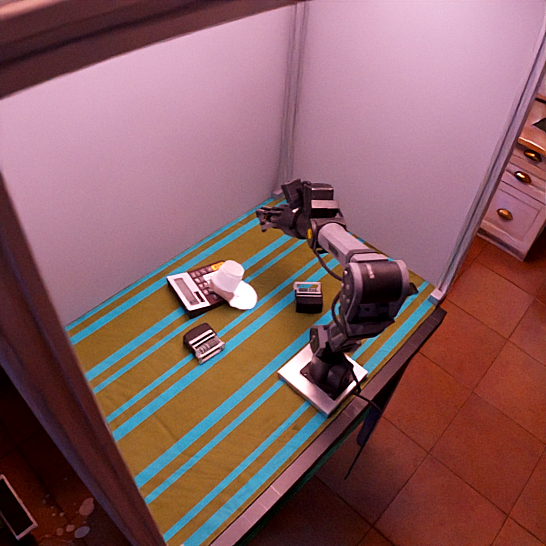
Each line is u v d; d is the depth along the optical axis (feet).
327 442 3.118
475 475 5.932
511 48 2.651
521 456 6.112
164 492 2.831
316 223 3.014
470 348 7.350
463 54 2.895
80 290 3.563
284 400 3.310
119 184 3.295
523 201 7.961
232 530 2.706
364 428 5.876
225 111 3.680
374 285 2.165
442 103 3.192
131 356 3.494
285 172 4.630
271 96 3.986
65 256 3.274
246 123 3.945
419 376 6.971
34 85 0.558
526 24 2.510
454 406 6.639
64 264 3.306
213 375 3.421
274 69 3.820
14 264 0.683
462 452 6.156
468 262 8.690
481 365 7.135
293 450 3.061
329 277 4.129
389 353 3.614
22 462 5.780
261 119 4.060
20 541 5.109
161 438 3.073
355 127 3.861
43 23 0.520
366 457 6.092
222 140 3.843
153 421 3.153
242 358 3.532
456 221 3.613
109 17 0.601
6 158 2.547
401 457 6.101
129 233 3.635
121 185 3.314
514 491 5.773
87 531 5.262
